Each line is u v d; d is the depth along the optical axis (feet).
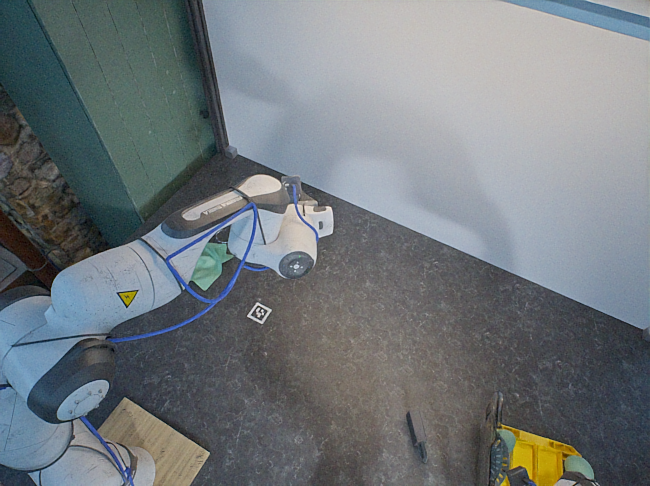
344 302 4.566
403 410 3.930
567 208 3.915
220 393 3.941
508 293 4.733
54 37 3.509
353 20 3.604
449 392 4.049
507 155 3.820
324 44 3.913
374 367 4.158
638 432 3.916
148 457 3.498
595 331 4.507
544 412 3.982
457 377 4.139
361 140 4.551
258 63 4.473
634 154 3.275
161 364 4.074
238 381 4.014
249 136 5.442
